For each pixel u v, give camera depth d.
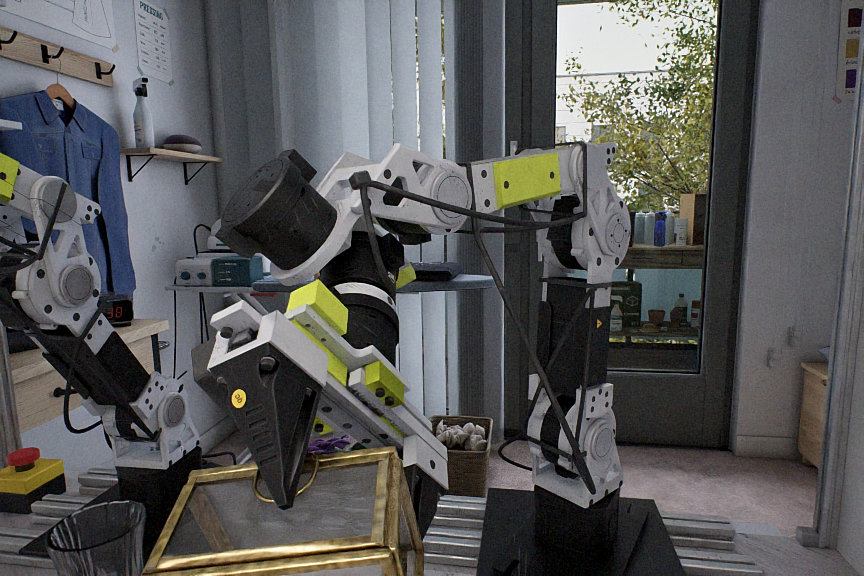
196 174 2.529
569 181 0.516
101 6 1.949
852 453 0.652
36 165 1.602
